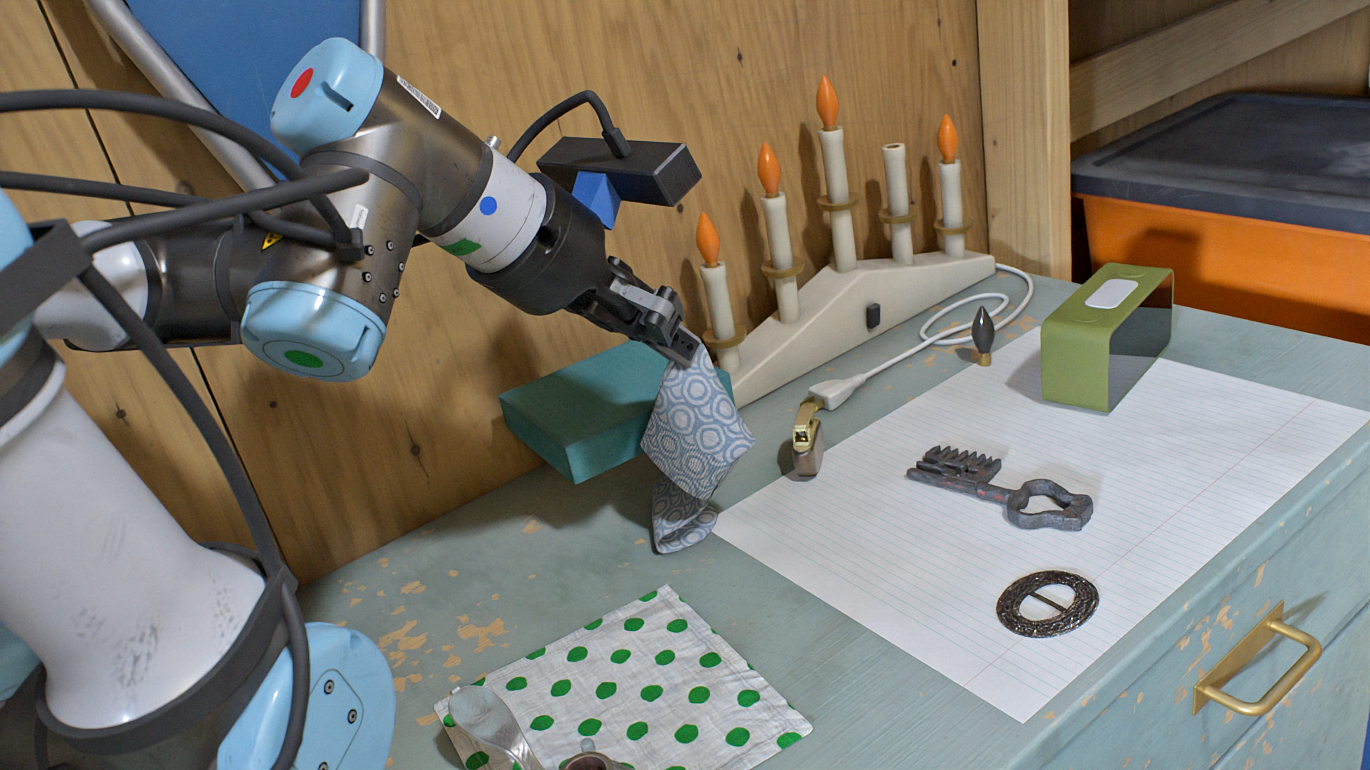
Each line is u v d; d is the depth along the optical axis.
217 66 0.639
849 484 0.801
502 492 0.886
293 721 0.396
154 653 0.374
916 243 1.144
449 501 0.874
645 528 0.798
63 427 0.339
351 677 0.438
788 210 1.017
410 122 0.509
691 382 0.704
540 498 0.866
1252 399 0.808
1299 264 1.014
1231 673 0.726
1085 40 1.229
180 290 0.488
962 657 0.614
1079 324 0.807
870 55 1.027
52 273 0.314
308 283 0.457
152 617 0.372
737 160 0.962
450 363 0.840
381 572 0.808
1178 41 1.312
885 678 0.610
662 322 0.606
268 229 0.466
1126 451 0.775
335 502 0.812
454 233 0.550
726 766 0.570
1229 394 0.820
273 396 0.761
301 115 0.483
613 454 0.766
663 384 0.703
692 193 0.941
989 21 1.091
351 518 0.824
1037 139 1.103
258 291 0.462
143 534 0.367
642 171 0.586
